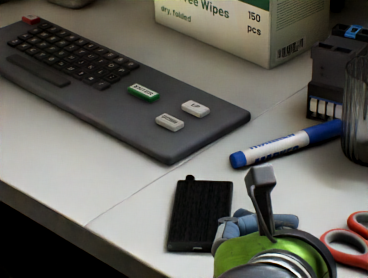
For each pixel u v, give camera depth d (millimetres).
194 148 969
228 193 890
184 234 836
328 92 998
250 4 1112
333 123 982
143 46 1201
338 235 835
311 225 861
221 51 1182
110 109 1032
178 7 1215
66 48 1158
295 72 1126
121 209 891
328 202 892
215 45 1189
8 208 1400
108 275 1646
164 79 1090
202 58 1166
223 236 728
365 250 811
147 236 853
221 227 753
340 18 1258
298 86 1095
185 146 961
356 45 1002
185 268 812
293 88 1091
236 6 1132
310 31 1164
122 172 947
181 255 828
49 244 1498
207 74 1128
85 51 1149
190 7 1197
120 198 907
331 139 990
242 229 767
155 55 1177
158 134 982
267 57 1126
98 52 1146
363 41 1011
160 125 998
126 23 1265
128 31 1242
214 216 858
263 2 1095
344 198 897
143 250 836
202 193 891
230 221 765
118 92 1066
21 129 1027
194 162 959
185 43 1205
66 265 1548
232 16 1144
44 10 1310
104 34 1236
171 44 1204
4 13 1305
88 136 1010
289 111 1045
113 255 852
